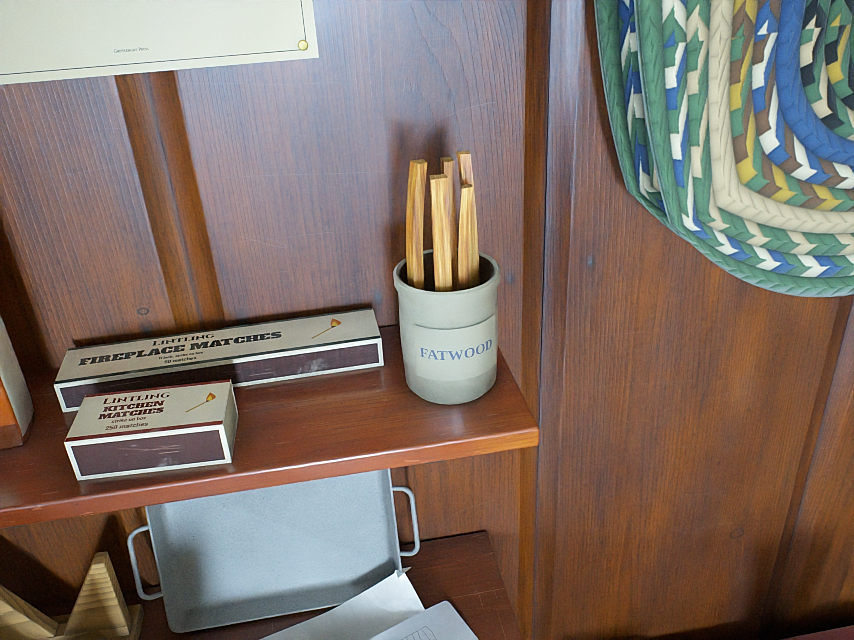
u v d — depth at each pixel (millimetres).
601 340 859
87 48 622
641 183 726
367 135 701
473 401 676
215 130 676
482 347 647
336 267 759
